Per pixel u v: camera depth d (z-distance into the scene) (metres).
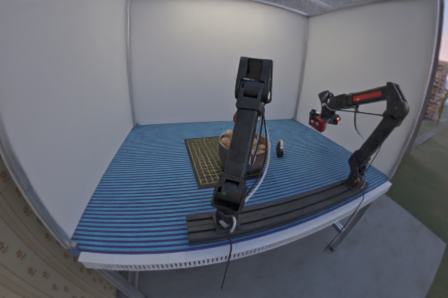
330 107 0.605
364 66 0.722
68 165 0.384
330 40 0.936
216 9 0.963
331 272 0.751
